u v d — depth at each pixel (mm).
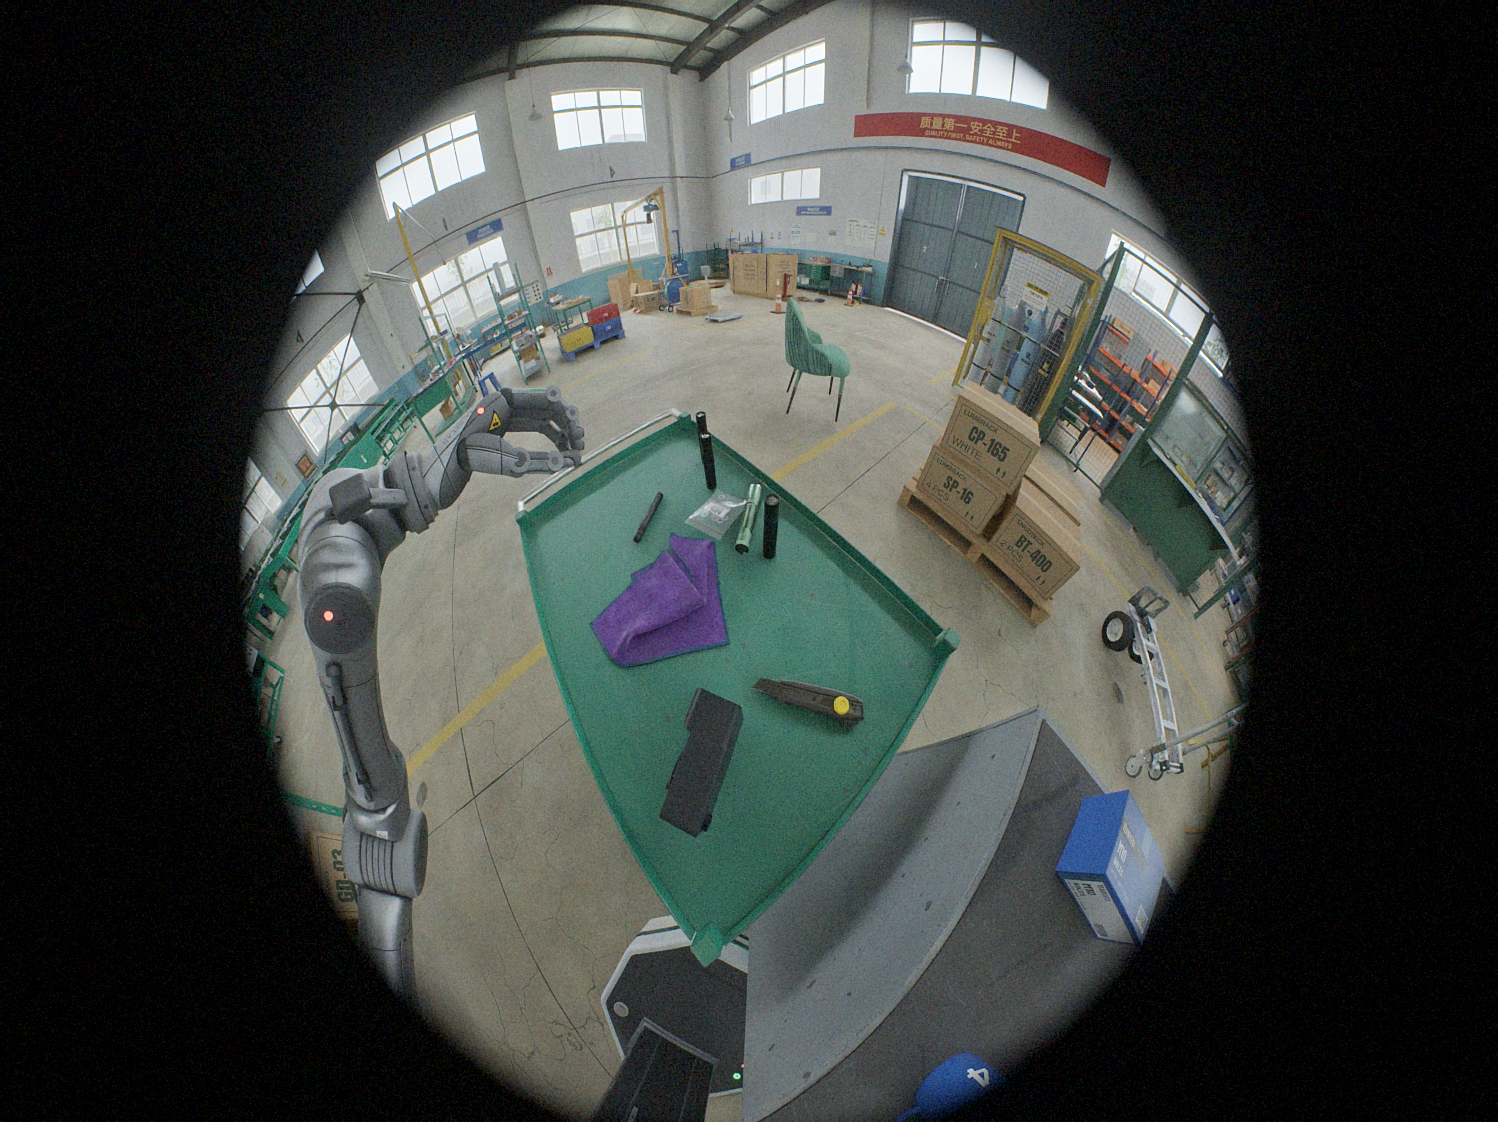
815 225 6194
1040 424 2542
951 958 117
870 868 325
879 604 468
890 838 352
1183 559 1039
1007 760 240
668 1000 370
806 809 307
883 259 5545
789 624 453
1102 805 128
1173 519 1095
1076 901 97
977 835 200
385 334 3203
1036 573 1148
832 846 504
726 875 264
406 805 130
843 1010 124
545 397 218
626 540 556
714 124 5280
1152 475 1234
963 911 142
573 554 539
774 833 293
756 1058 106
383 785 100
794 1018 143
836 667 412
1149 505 1355
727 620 459
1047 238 2324
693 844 284
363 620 79
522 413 219
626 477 670
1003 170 2073
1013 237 1445
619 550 542
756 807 311
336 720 64
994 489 1197
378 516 104
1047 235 2285
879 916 219
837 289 7131
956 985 98
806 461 1970
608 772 328
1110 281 848
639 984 389
